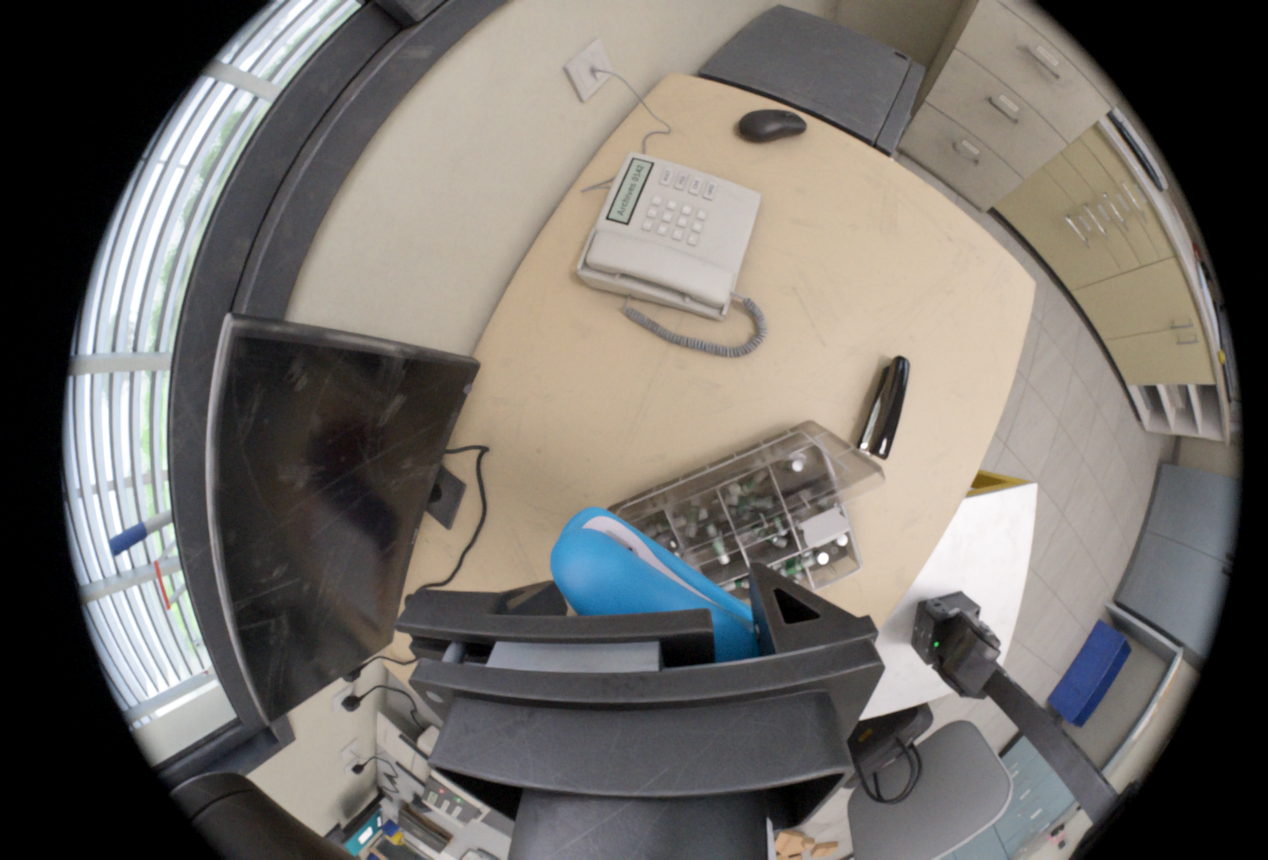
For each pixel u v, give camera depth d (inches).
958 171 30.77
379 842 40.86
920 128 28.59
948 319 15.42
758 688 2.24
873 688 2.29
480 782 2.34
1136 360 21.07
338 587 11.67
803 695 2.22
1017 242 34.08
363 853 32.85
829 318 16.79
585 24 9.42
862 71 15.67
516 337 19.69
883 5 16.67
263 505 6.79
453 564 21.93
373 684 26.03
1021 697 7.87
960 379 15.63
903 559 17.10
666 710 2.32
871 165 15.08
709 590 6.40
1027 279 13.61
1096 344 31.23
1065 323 33.31
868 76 15.67
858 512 17.40
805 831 50.21
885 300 16.09
